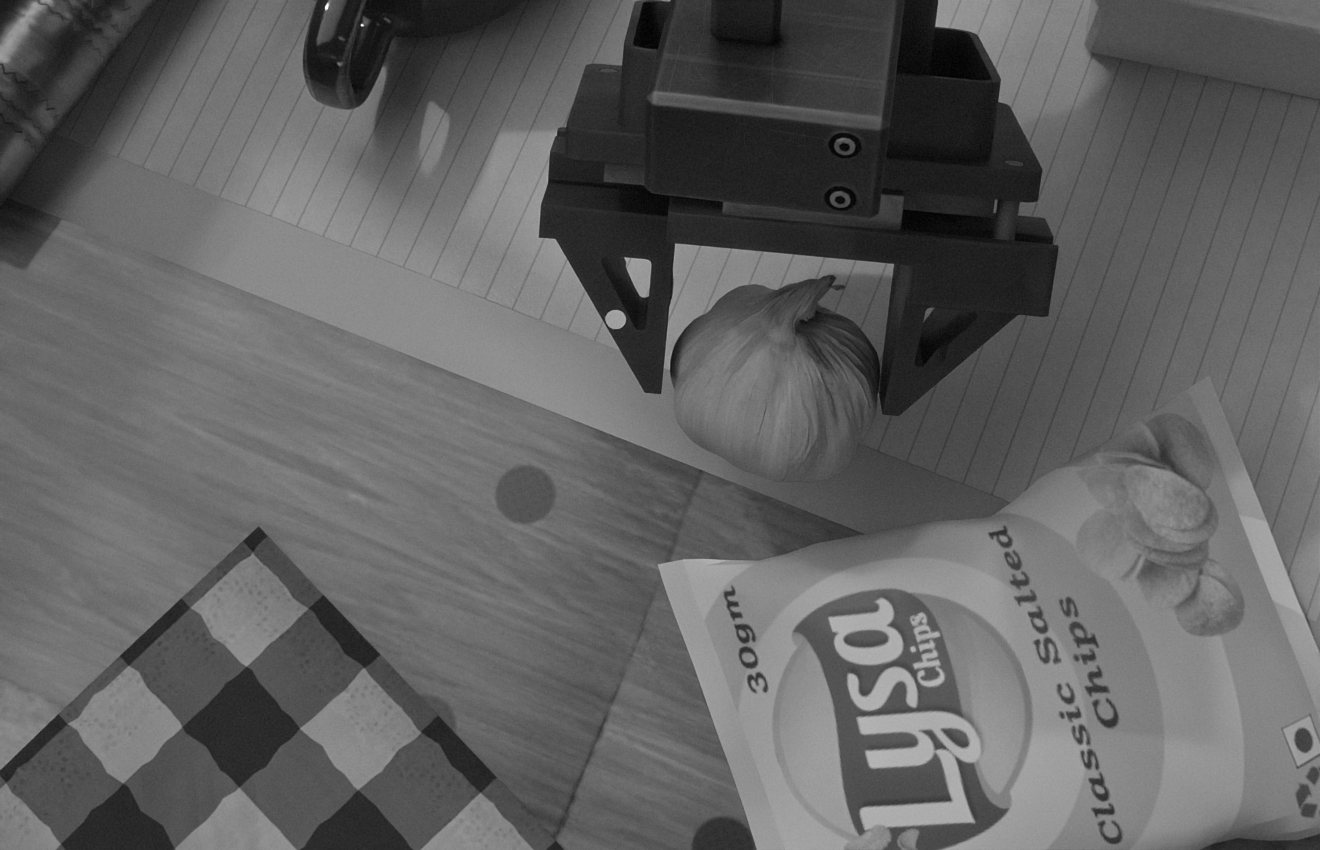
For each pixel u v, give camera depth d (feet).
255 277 2.004
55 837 1.857
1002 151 1.616
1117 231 2.002
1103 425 1.952
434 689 1.891
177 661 1.897
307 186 2.026
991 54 2.052
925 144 1.572
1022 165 1.582
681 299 1.990
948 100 1.560
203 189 2.027
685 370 1.723
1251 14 1.897
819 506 1.938
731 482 1.937
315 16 1.872
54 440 1.957
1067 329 1.977
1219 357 1.968
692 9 1.272
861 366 1.714
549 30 2.065
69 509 1.939
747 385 1.682
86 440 1.957
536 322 1.988
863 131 1.210
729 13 1.236
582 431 1.952
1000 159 1.591
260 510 1.937
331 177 2.028
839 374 1.698
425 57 2.060
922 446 1.950
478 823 1.856
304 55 1.880
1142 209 2.008
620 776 1.869
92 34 1.964
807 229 1.586
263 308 1.988
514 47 2.061
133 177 2.033
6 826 1.860
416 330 1.987
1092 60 2.049
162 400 1.966
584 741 1.877
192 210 2.023
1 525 1.936
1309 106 2.034
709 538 1.924
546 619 1.906
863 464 1.947
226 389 1.967
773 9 1.229
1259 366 1.965
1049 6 2.065
